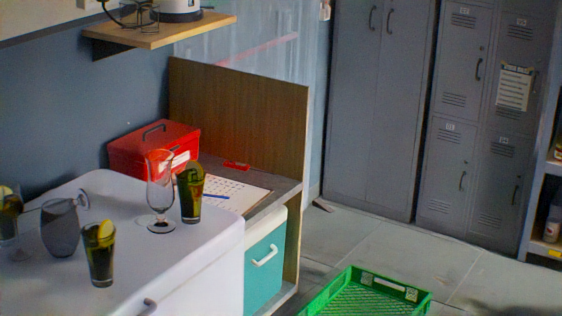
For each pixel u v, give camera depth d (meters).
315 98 3.802
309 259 3.540
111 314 1.645
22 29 2.043
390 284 3.362
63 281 1.742
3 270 1.763
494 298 3.275
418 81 3.587
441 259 3.579
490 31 3.315
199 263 1.921
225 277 2.059
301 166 2.531
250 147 2.617
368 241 3.715
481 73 3.404
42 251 1.860
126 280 1.766
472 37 3.368
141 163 2.411
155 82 2.649
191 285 1.912
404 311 3.168
